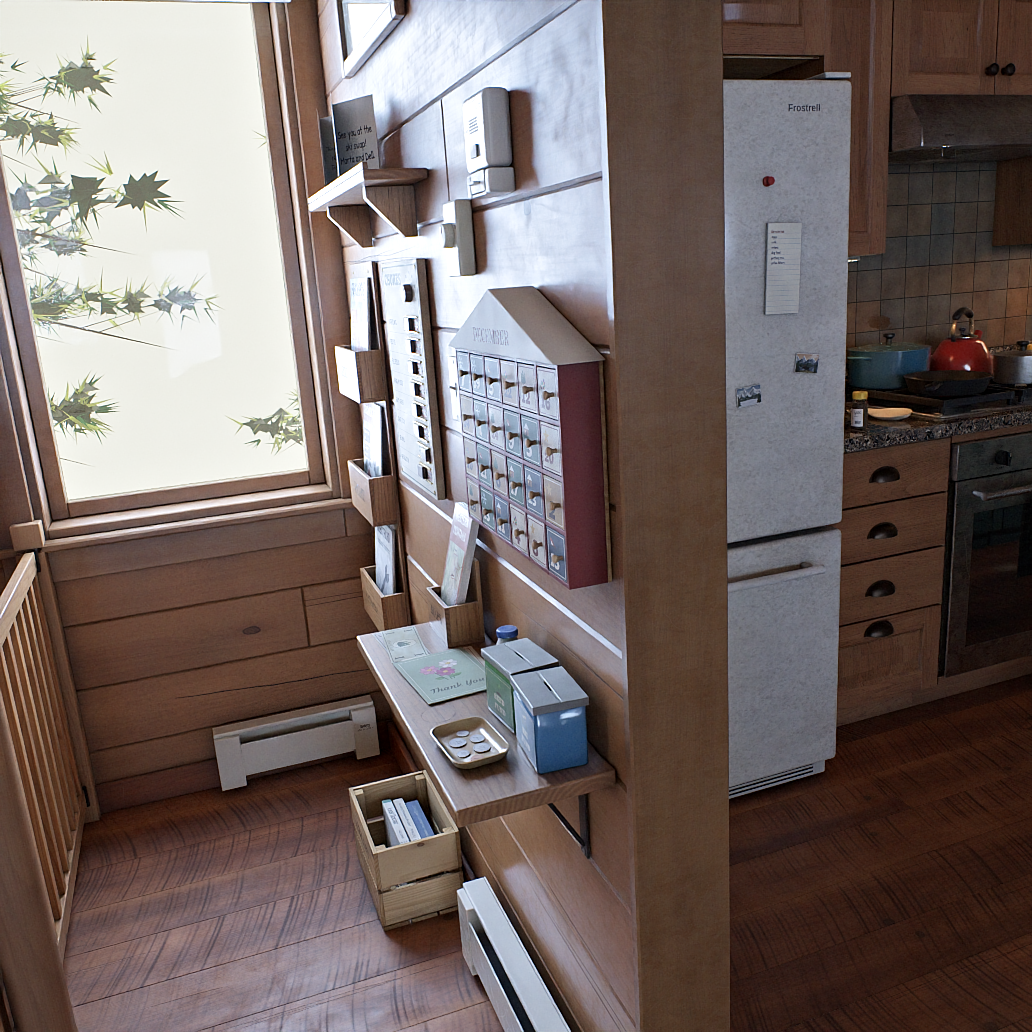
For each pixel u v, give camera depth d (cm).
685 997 124.1
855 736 271.1
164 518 247.9
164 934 207.0
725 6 201.5
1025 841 218.2
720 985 125.9
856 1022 170.4
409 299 175.0
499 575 155.9
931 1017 170.3
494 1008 172.1
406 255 182.8
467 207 140.4
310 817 249.2
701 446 106.2
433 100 152.0
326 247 245.2
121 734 256.4
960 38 261.4
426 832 213.4
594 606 119.2
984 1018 169.1
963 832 223.3
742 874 214.0
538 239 118.4
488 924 175.7
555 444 107.8
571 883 144.3
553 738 118.6
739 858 219.8
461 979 187.9
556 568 113.6
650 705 111.6
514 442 121.2
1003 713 278.0
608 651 116.8
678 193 98.4
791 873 213.1
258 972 193.6
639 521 105.5
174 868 230.9
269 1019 180.9
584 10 97.1
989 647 275.7
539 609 139.3
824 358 217.7
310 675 271.7
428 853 202.9
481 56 127.9
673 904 119.8
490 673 134.5
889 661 265.9
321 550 264.6
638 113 94.9
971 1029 166.9
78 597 244.6
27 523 233.1
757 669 231.0
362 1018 179.6
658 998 122.5
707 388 104.8
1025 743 260.6
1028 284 332.6
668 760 114.4
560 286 114.1
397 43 166.6
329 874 224.5
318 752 269.0
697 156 98.2
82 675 249.3
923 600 265.2
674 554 108.1
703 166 98.7
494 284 136.7
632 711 110.9
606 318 103.4
